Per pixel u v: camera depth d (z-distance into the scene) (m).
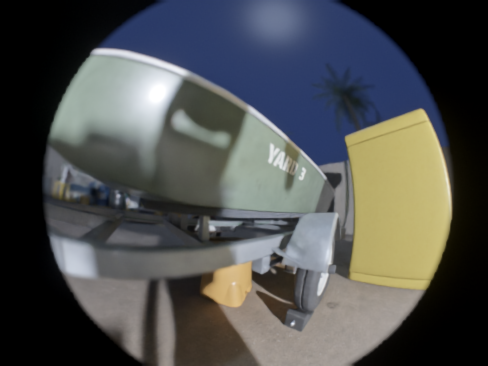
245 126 0.478
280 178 0.713
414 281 0.243
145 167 0.304
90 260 0.110
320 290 0.544
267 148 0.586
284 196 0.806
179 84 0.288
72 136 0.126
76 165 0.153
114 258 0.154
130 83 0.199
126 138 0.244
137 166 0.287
